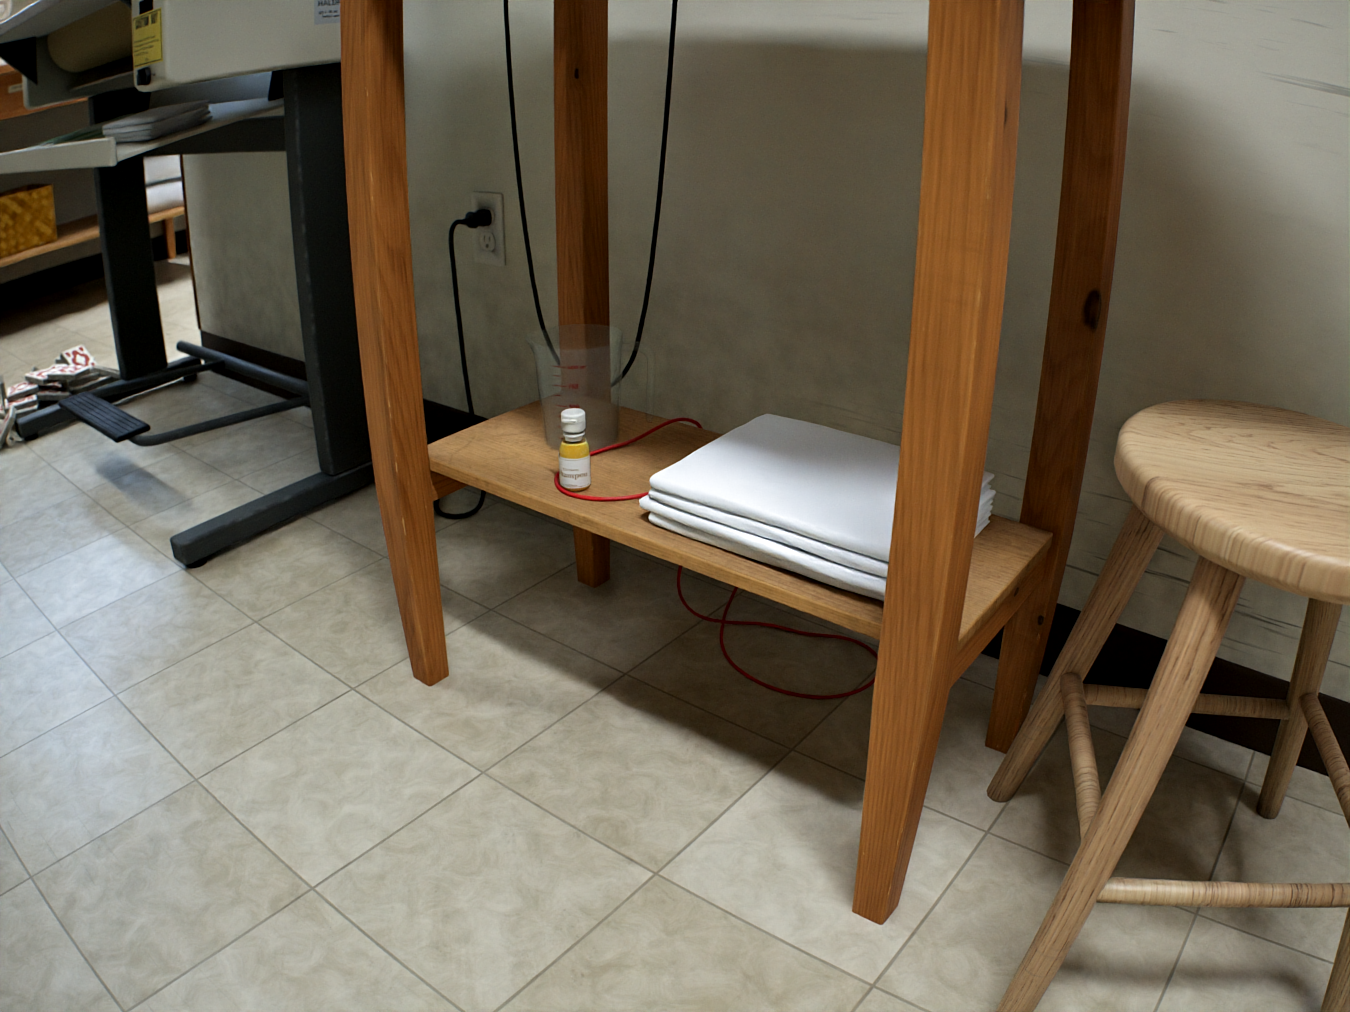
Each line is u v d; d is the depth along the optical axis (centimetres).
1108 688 88.3
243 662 117.0
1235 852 89.6
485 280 151.4
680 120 119.7
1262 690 101.0
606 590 135.0
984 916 84.7
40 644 117.2
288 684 113.6
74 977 70.9
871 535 79.7
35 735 100.3
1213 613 58.5
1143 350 97.0
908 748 74.2
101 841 86.8
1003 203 57.0
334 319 145.6
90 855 84.8
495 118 137.6
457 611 129.5
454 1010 74.5
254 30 112.0
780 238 118.2
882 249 110.8
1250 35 77.1
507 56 115.2
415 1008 74.3
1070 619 113.5
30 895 78.4
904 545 67.7
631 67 120.6
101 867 83.6
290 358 195.2
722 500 85.4
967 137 54.1
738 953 81.5
